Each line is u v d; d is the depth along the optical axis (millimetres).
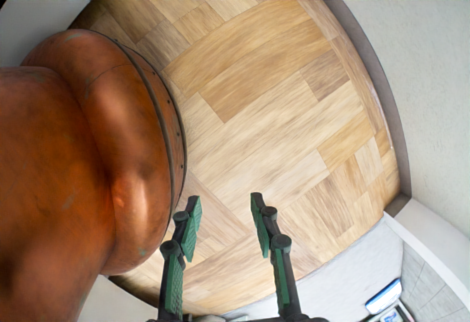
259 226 143
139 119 178
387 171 480
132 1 225
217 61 319
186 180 400
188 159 383
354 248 594
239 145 388
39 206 67
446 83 154
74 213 109
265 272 555
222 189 420
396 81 287
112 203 183
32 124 67
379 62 296
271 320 58
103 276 416
